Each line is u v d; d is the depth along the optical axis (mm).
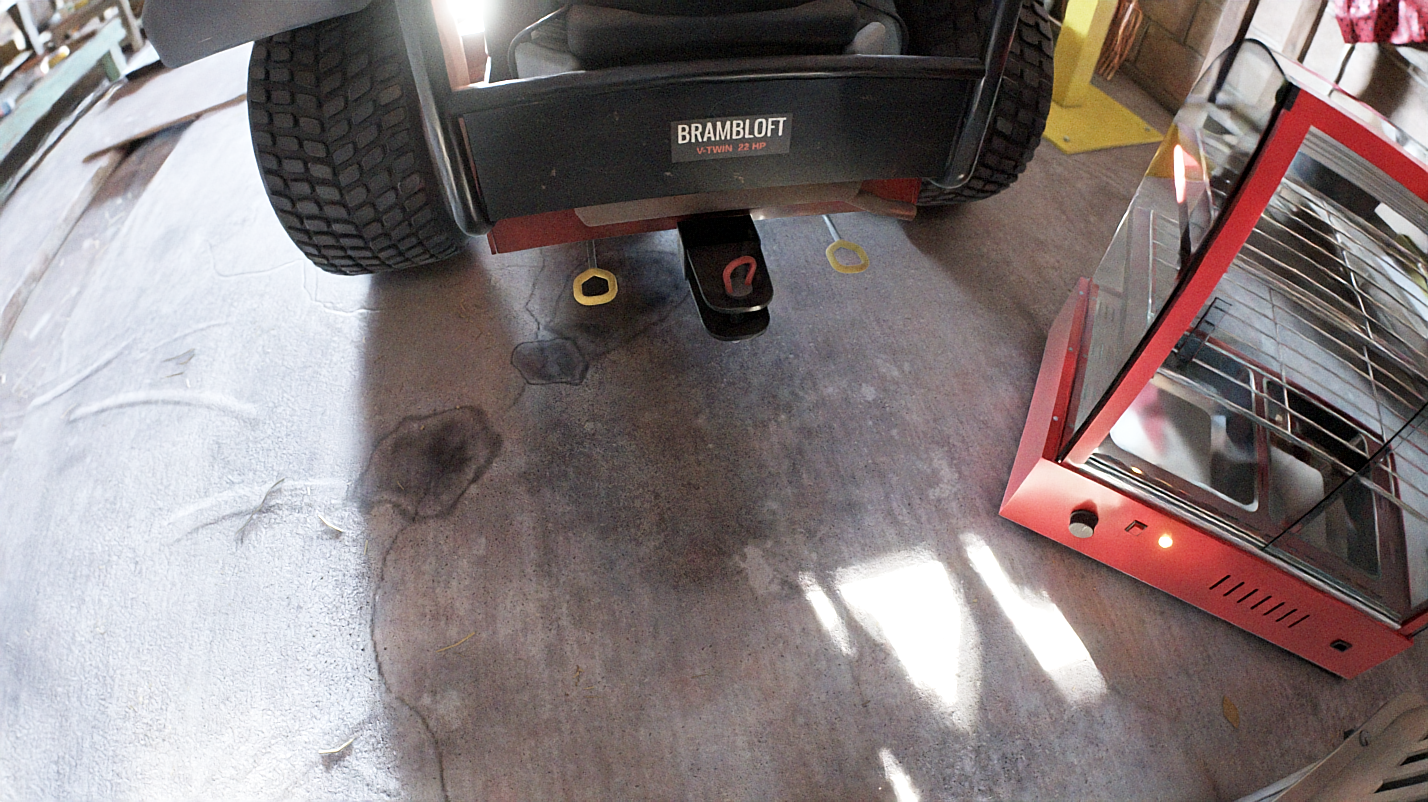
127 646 746
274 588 832
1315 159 376
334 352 1108
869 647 817
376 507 922
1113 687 769
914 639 823
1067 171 1540
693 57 681
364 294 1201
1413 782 385
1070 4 1551
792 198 754
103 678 708
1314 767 395
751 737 747
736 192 728
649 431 1016
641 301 1187
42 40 2750
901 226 1345
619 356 1107
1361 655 669
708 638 824
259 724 711
